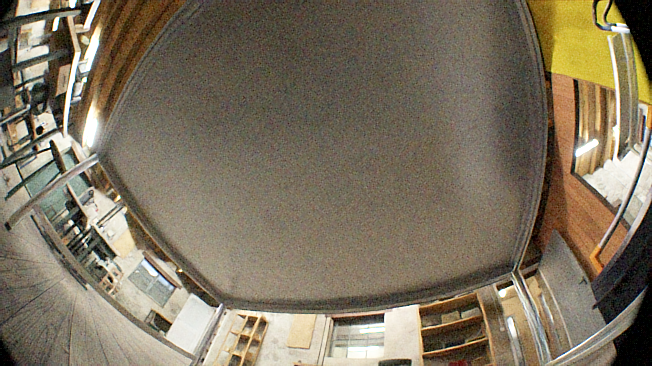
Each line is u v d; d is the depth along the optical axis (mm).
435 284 678
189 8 310
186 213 747
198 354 820
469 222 500
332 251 669
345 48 355
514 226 467
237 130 503
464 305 2729
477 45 277
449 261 598
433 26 287
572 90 934
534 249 2474
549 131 1665
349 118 433
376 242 608
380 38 329
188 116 508
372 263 666
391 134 430
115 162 717
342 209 566
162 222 850
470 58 297
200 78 441
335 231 616
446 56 312
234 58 403
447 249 570
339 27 334
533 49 207
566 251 1384
